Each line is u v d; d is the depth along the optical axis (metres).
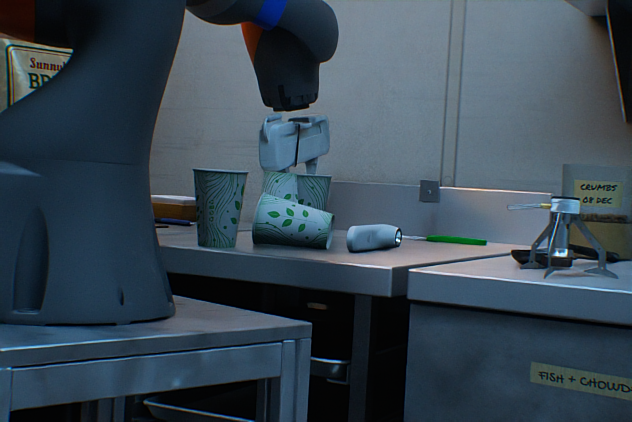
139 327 1.026
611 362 1.210
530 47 1.983
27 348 0.891
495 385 1.272
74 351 0.923
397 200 2.090
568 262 1.323
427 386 1.312
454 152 2.052
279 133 1.741
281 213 1.550
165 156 2.364
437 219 2.051
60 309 1.009
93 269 1.031
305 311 1.929
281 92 1.762
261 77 1.778
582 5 1.820
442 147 2.063
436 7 2.068
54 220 1.028
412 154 2.092
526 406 1.255
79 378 0.930
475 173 2.033
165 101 2.364
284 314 1.899
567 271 1.416
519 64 1.993
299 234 1.548
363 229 1.555
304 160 1.823
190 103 2.333
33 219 1.028
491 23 2.017
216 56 2.302
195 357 1.017
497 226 1.996
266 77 1.768
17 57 2.036
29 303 1.029
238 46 2.276
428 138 2.077
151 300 1.073
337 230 2.122
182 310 1.163
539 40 1.975
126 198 1.070
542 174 1.973
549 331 1.242
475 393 1.284
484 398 1.279
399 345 1.558
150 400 1.568
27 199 1.028
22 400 0.894
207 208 1.481
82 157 1.041
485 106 2.023
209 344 1.025
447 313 1.300
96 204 1.045
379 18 2.124
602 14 1.902
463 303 1.282
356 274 1.347
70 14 1.051
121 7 1.048
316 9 1.708
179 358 1.004
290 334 1.099
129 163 1.075
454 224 2.036
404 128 2.100
